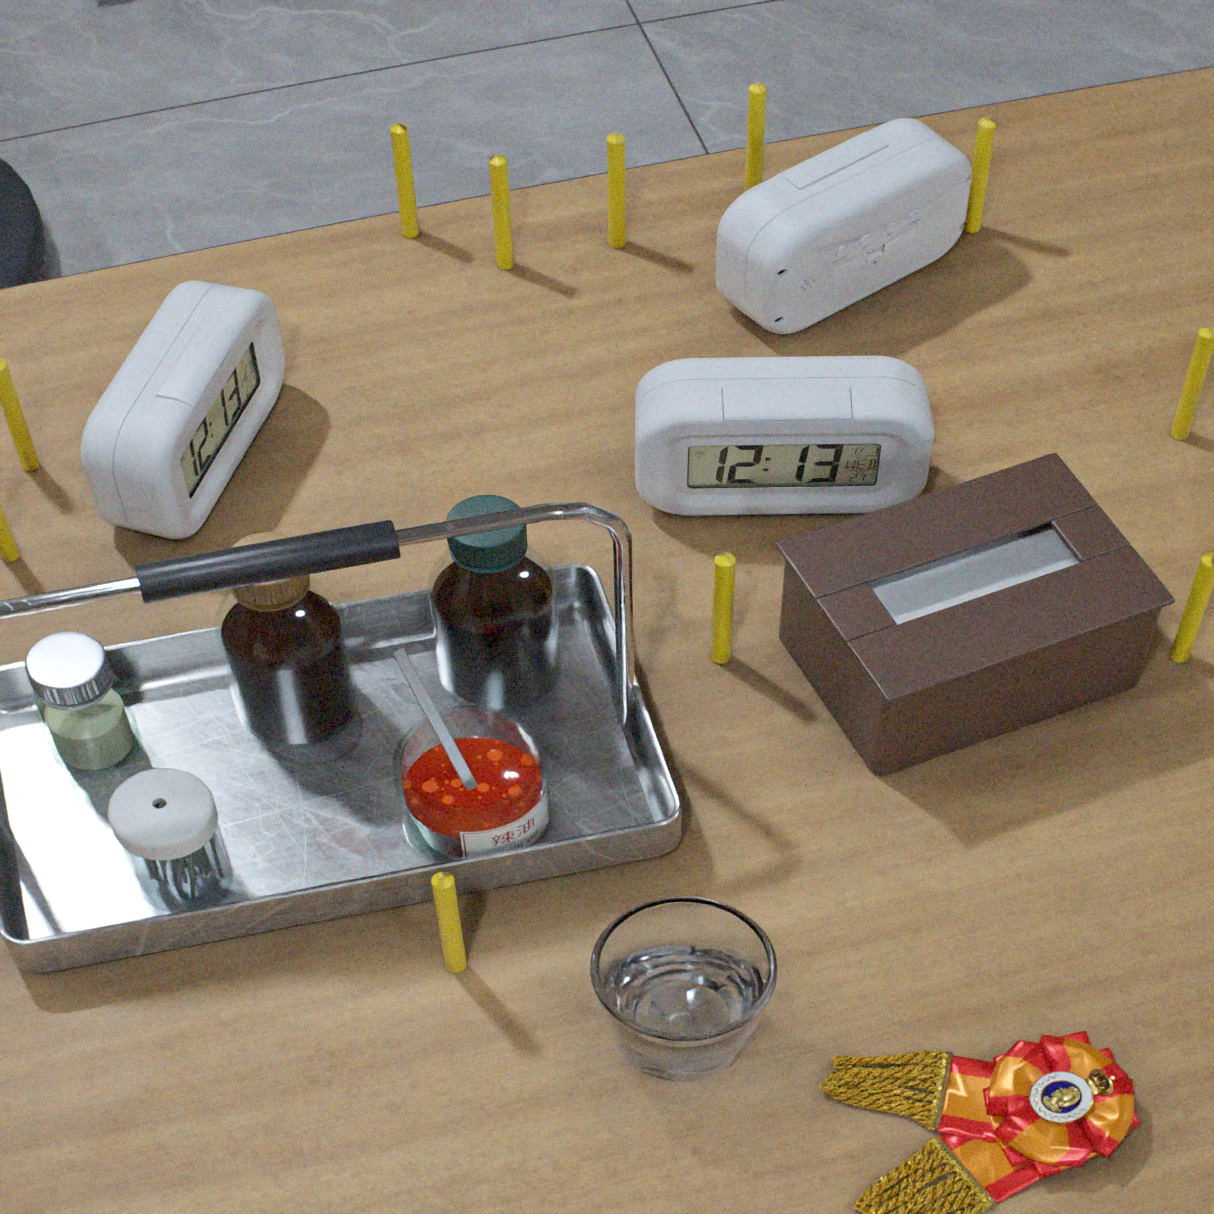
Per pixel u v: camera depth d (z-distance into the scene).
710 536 1.290
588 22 2.631
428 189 2.482
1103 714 1.223
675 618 1.259
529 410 1.341
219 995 1.136
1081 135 1.466
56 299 1.394
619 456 1.322
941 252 1.393
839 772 1.205
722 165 1.452
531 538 1.290
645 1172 1.083
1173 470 1.314
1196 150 1.458
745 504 1.287
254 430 1.324
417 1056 1.117
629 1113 1.100
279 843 1.179
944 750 1.203
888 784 1.200
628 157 2.507
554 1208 1.073
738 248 1.319
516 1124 1.097
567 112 2.547
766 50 2.602
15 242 2.335
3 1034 1.124
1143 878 1.168
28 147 2.527
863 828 1.186
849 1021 1.126
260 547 1.041
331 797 1.194
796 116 2.541
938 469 1.315
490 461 1.321
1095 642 1.172
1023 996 1.132
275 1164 1.086
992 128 1.346
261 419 1.328
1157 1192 1.074
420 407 1.343
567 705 1.224
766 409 1.224
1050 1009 1.128
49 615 1.264
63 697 1.144
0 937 1.154
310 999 1.135
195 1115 1.100
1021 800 1.194
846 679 1.180
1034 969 1.140
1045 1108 1.079
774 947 1.149
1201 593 1.187
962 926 1.154
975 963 1.143
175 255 1.413
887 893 1.165
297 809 1.190
